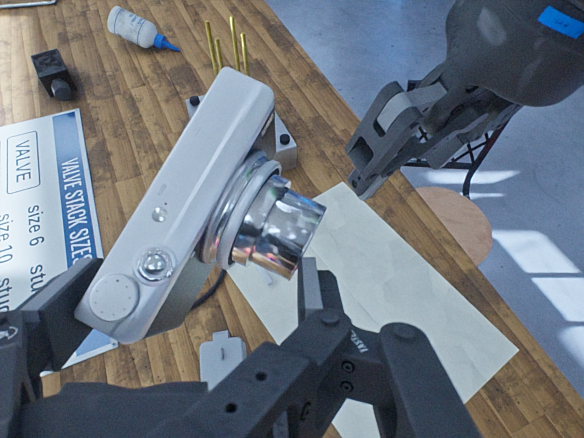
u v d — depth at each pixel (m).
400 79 2.117
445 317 0.432
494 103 0.220
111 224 0.503
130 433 0.070
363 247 0.485
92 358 0.404
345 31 2.404
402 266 0.470
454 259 0.476
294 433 0.082
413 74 2.145
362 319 0.430
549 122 1.918
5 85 0.673
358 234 0.496
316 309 0.108
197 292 0.170
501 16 0.159
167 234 0.125
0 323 0.098
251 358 0.080
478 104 0.207
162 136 0.601
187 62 0.718
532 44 0.156
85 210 0.513
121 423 0.072
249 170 0.138
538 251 1.480
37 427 0.071
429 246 0.487
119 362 0.401
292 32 2.393
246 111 0.134
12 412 0.067
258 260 0.146
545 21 0.148
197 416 0.066
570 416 0.375
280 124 0.552
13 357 0.080
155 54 0.732
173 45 0.751
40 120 0.617
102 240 0.489
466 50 0.177
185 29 0.786
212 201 0.128
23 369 0.086
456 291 0.451
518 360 0.406
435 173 1.712
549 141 1.838
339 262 0.472
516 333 0.422
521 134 1.865
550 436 0.365
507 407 0.379
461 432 0.069
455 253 0.481
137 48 0.744
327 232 0.498
